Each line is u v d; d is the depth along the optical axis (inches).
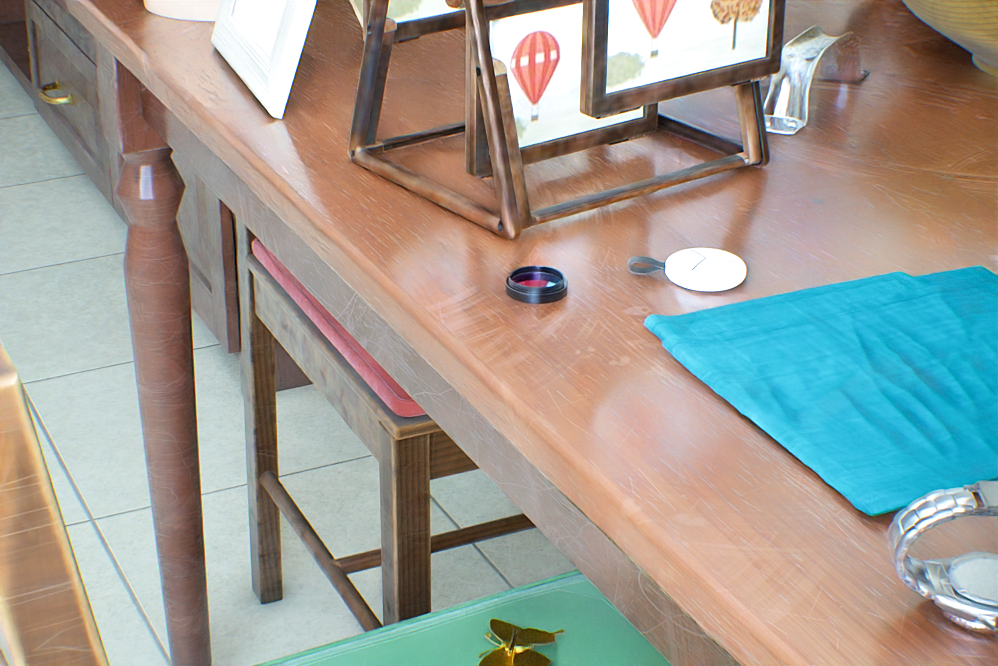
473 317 33.12
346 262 36.37
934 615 24.28
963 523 26.52
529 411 29.81
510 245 36.35
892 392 30.10
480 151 38.68
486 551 79.95
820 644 23.66
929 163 41.32
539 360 31.50
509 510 83.24
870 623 24.11
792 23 52.55
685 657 29.84
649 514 26.74
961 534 26.23
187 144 52.67
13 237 113.56
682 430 29.17
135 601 75.85
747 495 27.26
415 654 42.32
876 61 49.04
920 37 51.47
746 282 34.76
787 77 43.87
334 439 89.35
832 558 25.63
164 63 48.11
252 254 67.05
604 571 32.09
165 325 60.86
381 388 55.67
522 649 41.97
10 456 18.63
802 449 28.24
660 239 36.74
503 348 31.93
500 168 36.04
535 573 78.34
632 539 26.93
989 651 23.49
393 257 35.71
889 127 43.71
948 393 30.09
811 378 30.56
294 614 75.18
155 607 75.46
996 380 30.56
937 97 46.09
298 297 62.08
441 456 56.58
